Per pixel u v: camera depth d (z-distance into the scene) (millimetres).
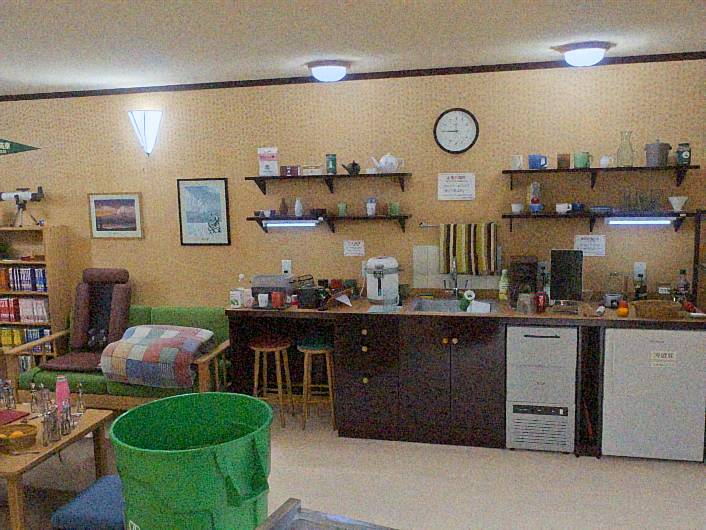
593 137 4107
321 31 3089
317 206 4591
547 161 4191
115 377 4148
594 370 3951
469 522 3175
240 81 4571
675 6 2782
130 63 3802
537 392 3863
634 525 3111
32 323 4989
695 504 3291
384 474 3707
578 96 4094
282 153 4597
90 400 4347
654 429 3708
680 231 4066
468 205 4347
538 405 3873
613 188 4122
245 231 4745
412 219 4448
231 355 4296
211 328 4692
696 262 4038
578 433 3839
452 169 4338
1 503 3475
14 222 5194
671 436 3692
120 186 4930
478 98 4236
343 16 2810
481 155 4282
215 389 4391
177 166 4798
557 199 4210
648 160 3912
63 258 5056
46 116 4993
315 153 4541
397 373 4047
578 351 3774
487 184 4299
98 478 3722
